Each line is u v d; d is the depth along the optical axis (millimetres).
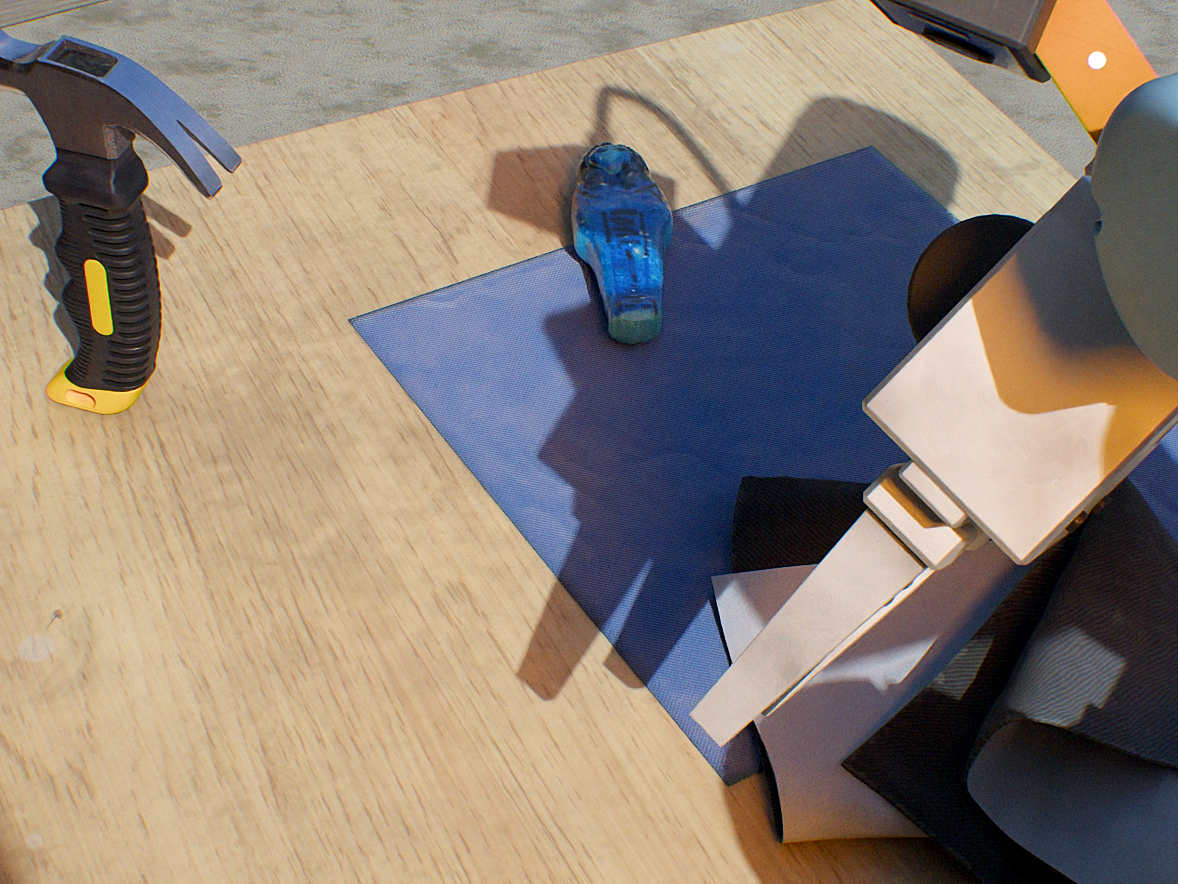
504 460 818
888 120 988
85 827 690
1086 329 512
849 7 1057
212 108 2405
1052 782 696
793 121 985
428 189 941
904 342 873
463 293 889
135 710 726
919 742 704
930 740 705
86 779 704
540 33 2529
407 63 2477
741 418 838
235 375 850
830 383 854
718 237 920
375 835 692
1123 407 510
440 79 2455
